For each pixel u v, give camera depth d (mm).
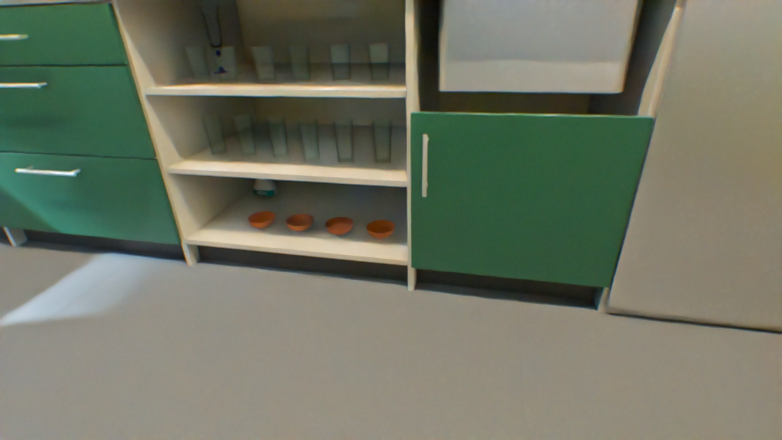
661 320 1198
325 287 1390
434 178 1144
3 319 1293
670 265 1104
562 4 949
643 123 967
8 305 1356
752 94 892
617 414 931
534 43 997
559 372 1041
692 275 1103
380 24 1591
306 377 1052
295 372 1067
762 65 866
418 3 1046
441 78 1085
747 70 875
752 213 1000
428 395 992
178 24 1373
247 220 1597
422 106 1240
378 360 1095
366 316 1253
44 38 1217
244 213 1654
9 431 940
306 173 1279
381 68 1492
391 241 1420
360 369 1070
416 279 1396
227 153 1486
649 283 1140
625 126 978
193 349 1152
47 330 1241
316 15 1628
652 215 1055
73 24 1176
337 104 1772
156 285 1430
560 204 1098
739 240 1035
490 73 1049
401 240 1424
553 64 1008
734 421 907
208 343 1171
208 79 1378
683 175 996
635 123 970
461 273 1346
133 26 1202
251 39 1728
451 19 1013
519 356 1092
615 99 1230
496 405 961
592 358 1079
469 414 942
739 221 1015
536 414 937
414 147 1116
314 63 1697
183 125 1432
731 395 966
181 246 1569
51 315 1303
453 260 1249
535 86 1039
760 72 872
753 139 930
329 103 1778
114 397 1015
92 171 1407
